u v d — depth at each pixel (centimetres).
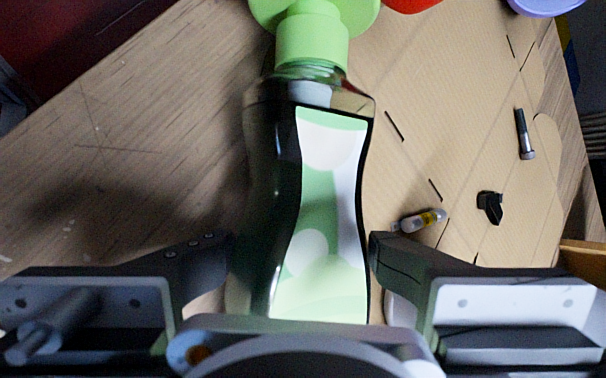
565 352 6.9
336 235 13.7
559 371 6.9
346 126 13.4
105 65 12.7
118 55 12.9
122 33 77.8
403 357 5.2
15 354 5.4
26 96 58.6
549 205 45.6
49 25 69.4
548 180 44.8
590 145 201.9
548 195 45.1
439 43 26.5
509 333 7.4
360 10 13.8
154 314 7.3
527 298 7.4
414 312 20.7
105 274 7.5
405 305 21.4
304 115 12.1
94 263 12.8
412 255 11.7
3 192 11.1
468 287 7.2
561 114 47.8
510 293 7.3
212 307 15.9
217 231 14.2
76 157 12.3
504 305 7.4
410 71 24.3
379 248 13.0
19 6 66.4
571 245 48.7
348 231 14.1
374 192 22.4
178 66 14.4
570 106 50.3
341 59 13.5
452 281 7.4
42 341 5.8
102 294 7.1
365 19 14.6
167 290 7.5
